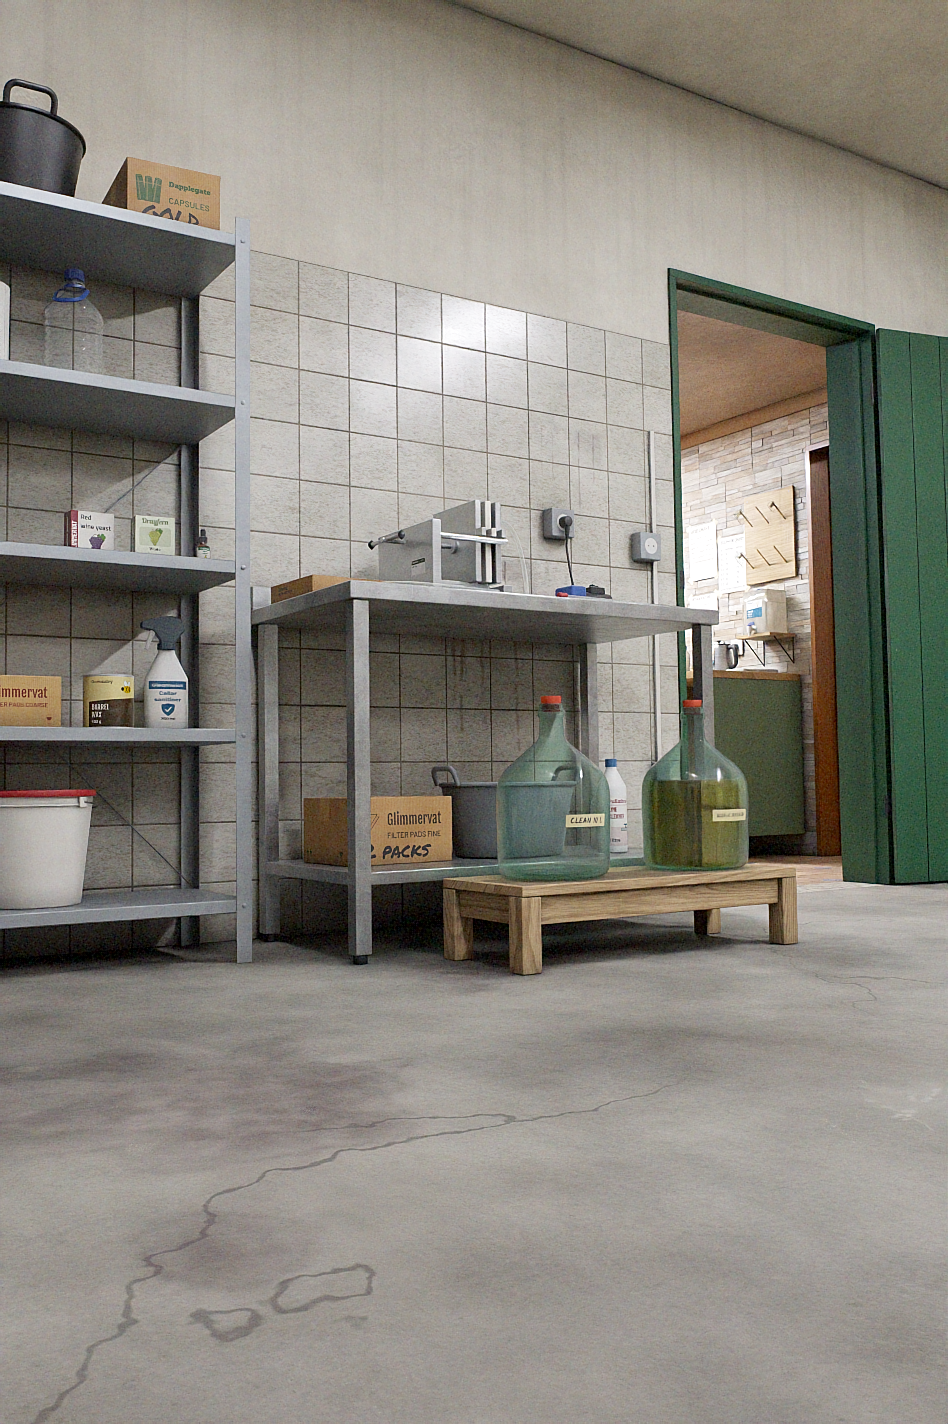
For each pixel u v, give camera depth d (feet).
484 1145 4.499
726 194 14.001
